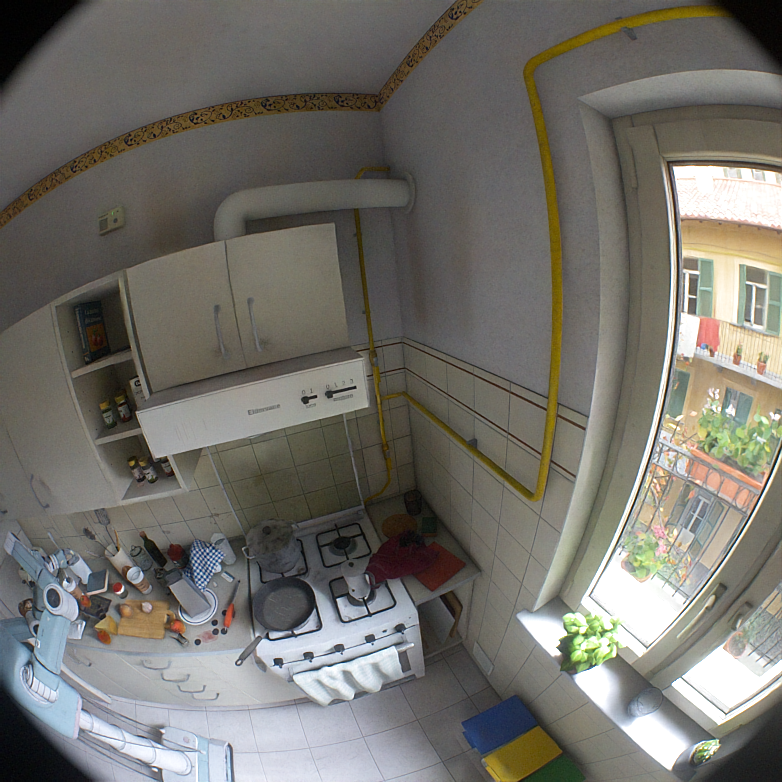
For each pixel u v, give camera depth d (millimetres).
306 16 384
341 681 825
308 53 570
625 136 333
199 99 627
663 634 382
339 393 758
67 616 294
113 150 583
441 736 855
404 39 557
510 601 860
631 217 403
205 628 775
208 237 892
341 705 1062
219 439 670
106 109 380
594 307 449
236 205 706
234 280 701
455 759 705
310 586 945
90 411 642
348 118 924
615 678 440
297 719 944
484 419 845
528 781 374
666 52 113
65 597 318
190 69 441
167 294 636
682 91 159
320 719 963
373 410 1337
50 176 448
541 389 621
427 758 731
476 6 327
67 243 620
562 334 533
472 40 412
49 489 555
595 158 353
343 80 780
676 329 394
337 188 822
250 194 719
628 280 457
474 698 1053
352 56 631
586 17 172
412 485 1545
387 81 817
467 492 1030
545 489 650
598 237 398
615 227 408
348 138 957
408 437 1447
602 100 288
